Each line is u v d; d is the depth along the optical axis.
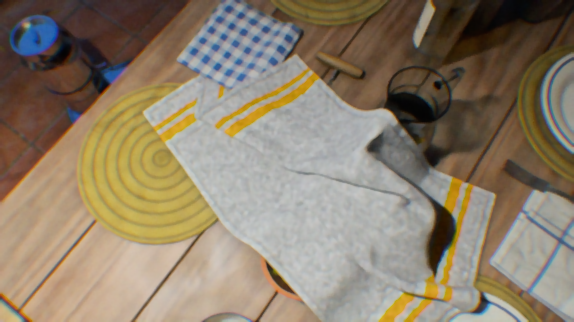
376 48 0.813
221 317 0.632
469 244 0.690
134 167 0.736
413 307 0.631
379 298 0.651
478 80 0.789
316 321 0.660
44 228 0.710
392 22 0.831
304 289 0.618
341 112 0.746
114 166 0.737
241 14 0.835
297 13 0.832
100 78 1.493
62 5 1.766
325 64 0.790
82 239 0.703
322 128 0.740
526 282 0.673
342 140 0.697
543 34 0.819
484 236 0.694
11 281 0.683
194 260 0.691
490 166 0.736
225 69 0.795
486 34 0.821
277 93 0.779
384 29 0.826
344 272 0.622
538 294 0.666
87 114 0.775
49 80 1.330
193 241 0.702
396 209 0.594
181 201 0.716
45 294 0.676
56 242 0.702
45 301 0.673
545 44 0.812
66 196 0.727
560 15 0.833
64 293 0.677
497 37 0.818
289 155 0.730
